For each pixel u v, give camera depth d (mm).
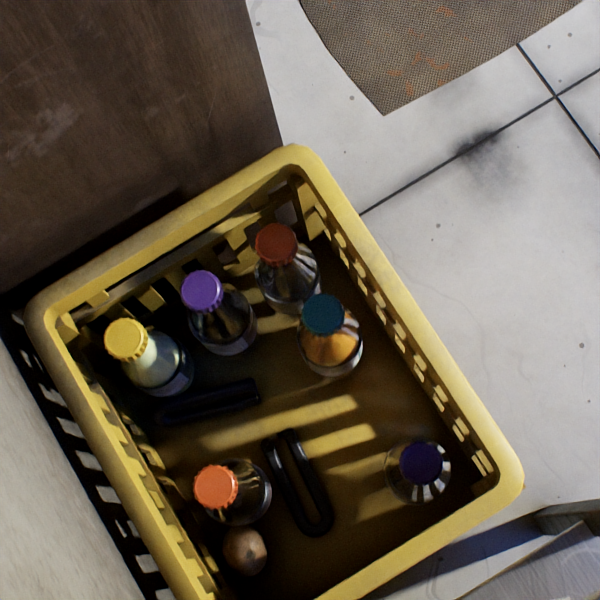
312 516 1030
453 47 1400
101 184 817
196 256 951
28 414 799
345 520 1027
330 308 863
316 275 1081
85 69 657
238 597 1005
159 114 767
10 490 649
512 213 1350
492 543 1266
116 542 824
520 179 1358
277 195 940
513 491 791
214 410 1047
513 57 1394
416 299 1336
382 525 1023
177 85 742
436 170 1370
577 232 1338
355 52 1409
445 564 1265
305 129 1395
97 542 770
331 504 1031
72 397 832
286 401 1056
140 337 870
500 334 1318
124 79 695
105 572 743
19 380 834
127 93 713
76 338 927
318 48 1418
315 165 857
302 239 1090
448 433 1037
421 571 1265
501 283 1332
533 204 1350
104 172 801
